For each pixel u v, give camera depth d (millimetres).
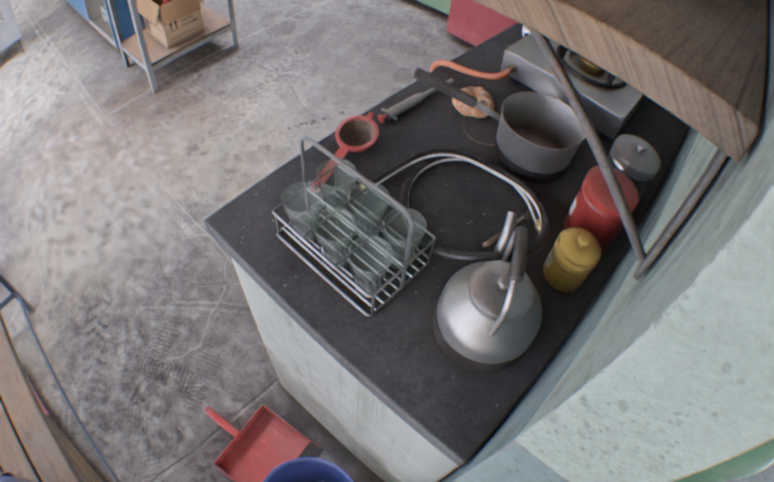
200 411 1332
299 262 738
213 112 2147
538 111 907
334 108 2183
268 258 739
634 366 203
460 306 609
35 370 1326
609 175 293
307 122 2118
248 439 1291
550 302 713
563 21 196
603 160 290
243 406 1356
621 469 260
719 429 175
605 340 290
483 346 593
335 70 2368
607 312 401
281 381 1355
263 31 2602
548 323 691
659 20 196
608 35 183
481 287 597
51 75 2391
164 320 1508
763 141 146
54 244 1656
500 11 217
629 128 988
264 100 2206
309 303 697
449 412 606
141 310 1522
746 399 154
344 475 1021
